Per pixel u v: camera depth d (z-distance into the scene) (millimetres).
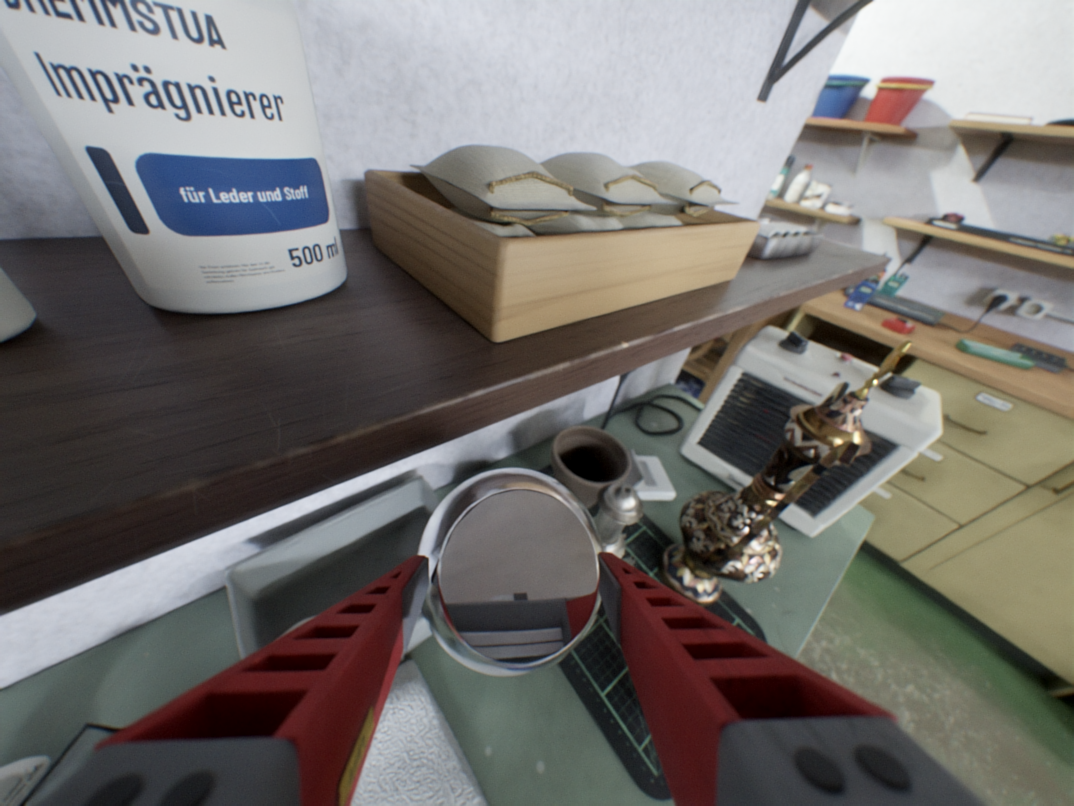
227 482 93
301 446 102
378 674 68
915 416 407
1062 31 1094
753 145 509
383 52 222
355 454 114
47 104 101
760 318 286
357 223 267
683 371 2273
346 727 55
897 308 1457
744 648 62
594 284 180
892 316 1448
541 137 314
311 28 198
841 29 476
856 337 1686
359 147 242
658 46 331
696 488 601
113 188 114
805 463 301
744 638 62
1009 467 1149
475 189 162
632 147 381
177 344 130
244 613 331
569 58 290
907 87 1240
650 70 340
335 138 232
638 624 73
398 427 118
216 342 134
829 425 281
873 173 1494
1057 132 1018
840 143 1545
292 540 369
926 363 1227
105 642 343
